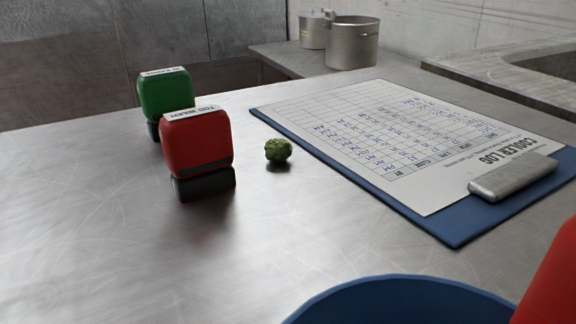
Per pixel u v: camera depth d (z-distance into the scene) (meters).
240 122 0.476
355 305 0.121
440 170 0.359
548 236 0.284
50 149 0.424
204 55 3.017
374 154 0.388
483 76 0.617
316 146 0.405
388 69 0.658
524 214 0.308
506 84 0.582
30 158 0.406
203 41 2.966
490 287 0.244
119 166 0.388
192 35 2.910
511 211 0.305
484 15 1.605
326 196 0.335
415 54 2.015
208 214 0.316
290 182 0.356
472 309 0.116
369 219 0.306
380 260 0.267
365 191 0.341
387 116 0.470
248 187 0.350
